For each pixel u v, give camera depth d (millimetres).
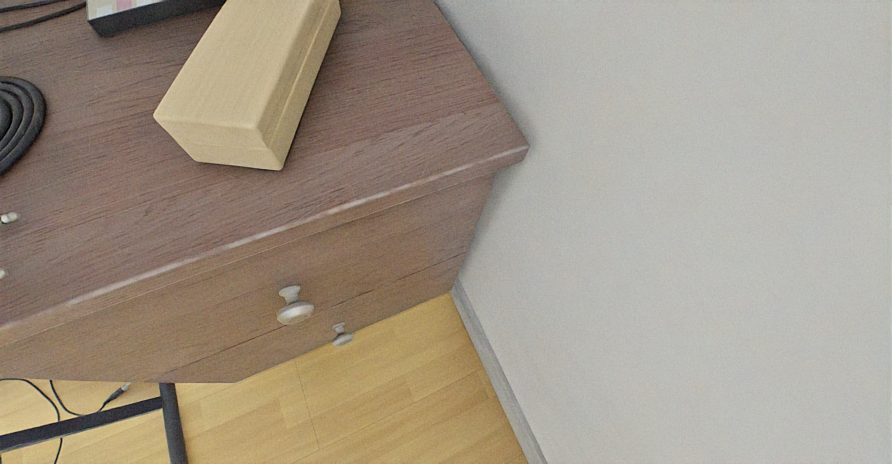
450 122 261
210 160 217
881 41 94
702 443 226
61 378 270
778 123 128
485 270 549
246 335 385
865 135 105
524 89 278
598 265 269
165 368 361
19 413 612
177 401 653
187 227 202
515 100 296
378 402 711
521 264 409
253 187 219
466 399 734
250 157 212
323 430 677
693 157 166
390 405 711
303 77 240
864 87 101
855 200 113
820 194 123
